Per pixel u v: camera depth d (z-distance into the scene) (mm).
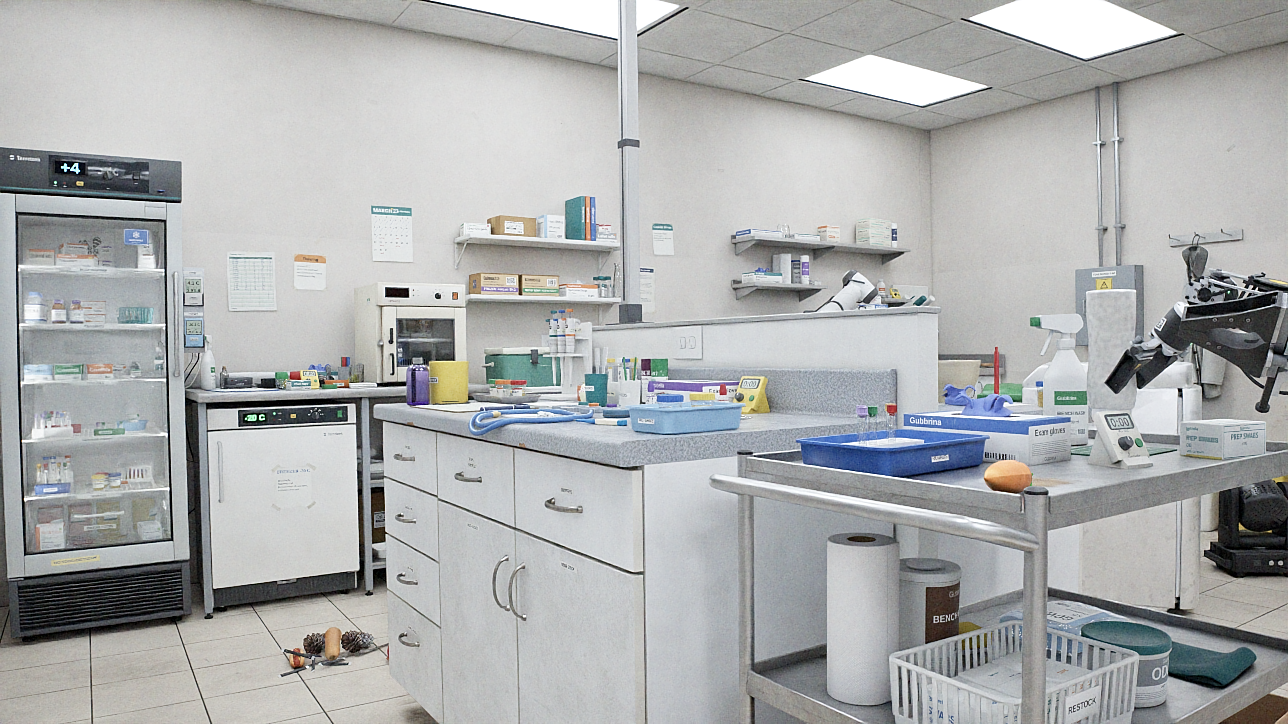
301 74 4219
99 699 2590
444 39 4615
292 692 2673
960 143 6512
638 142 2578
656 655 1410
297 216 4220
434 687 2196
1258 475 1237
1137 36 4666
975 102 5944
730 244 5676
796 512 1572
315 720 2465
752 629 1350
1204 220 5066
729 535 1489
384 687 2721
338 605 3631
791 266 5850
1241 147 4878
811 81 5525
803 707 1239
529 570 1709
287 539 3600
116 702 2570
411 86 4521
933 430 1446
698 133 5530
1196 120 5084
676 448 1428
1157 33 4613
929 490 1049
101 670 2837
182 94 3931
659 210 5373
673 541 1426
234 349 4070
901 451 1202
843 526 1637
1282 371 805
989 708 1022
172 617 3445
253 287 4111
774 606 1546
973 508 999
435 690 2190
